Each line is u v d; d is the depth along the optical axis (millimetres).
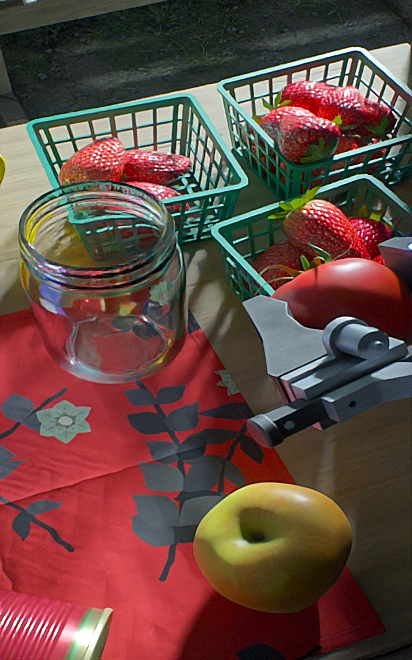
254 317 367
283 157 562
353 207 619
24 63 2068
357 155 570
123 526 480
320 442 511
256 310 374
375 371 309
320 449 508
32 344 550
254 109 635
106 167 572
